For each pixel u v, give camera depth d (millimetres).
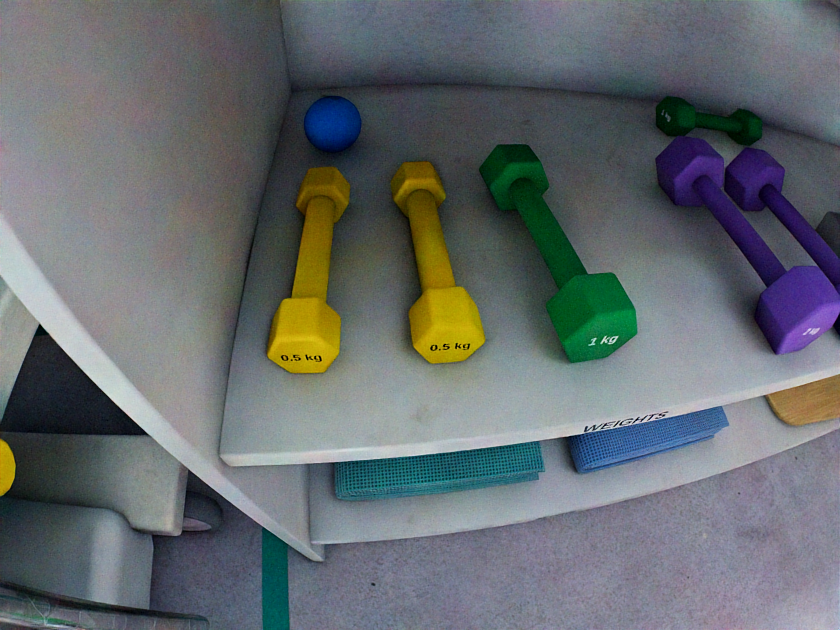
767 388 278
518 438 264
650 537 586
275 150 465
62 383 740
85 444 441
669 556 563
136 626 239
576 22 522
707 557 553
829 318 254
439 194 364
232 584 543
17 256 95
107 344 141
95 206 133
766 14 470
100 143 133
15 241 92
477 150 465
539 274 342
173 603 513
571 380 280
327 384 277
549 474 545
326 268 307
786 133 638
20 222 93
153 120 176
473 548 591
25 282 104
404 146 467
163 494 414
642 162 474
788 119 637
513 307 320
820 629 429
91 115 125
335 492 502
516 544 593
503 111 538
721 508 604
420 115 520
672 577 541
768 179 385
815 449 654
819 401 580
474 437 256
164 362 188
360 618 524
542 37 543
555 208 400
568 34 538
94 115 127
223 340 277
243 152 338
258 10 363
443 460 502
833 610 443
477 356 292
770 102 611
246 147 347
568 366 287
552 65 580
